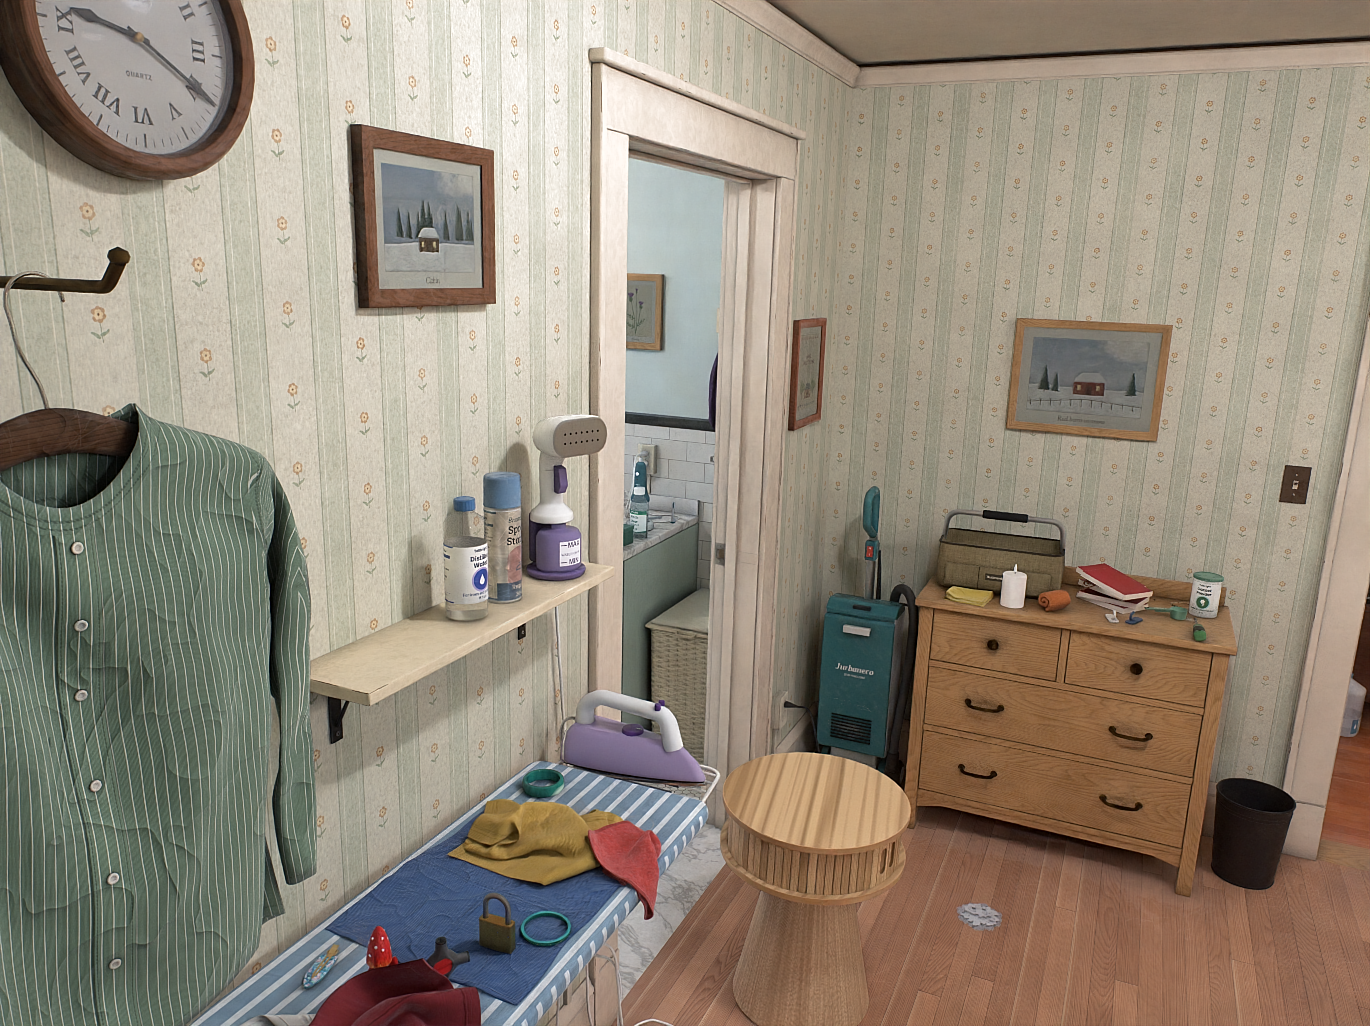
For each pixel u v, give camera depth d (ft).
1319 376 9.820
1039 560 10.381
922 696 10.672
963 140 10.710
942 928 9.376
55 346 3.380
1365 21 8.583
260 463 3.198
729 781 8.225
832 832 7.552
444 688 5.597
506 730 6.233
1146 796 9.938
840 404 11.840
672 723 6.147
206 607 3.035
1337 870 10.497
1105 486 10.825
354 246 4.568
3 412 3.252
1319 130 9.426
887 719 11.346
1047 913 9.644
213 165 3.848
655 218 12.321
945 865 10.379
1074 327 10.578
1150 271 10.236
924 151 10.893
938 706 10.632
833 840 7.448
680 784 6.162
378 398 4.832
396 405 4.954
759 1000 8.086
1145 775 9.906
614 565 7.154
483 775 6.061
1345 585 10.037
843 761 8.637
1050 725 10.186
